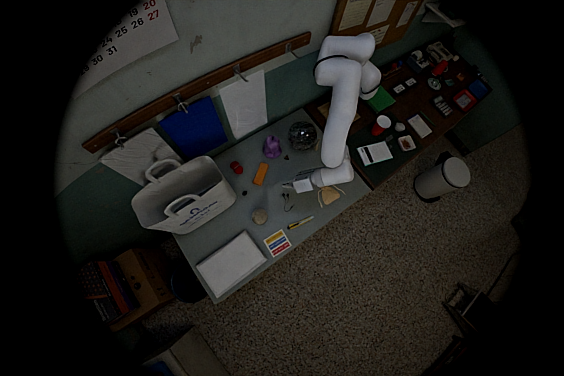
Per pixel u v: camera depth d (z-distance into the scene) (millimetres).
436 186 1703
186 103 619
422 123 1235
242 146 1088
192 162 746
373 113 1228
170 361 960
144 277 1165
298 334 1515
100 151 593
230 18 517
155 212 814
